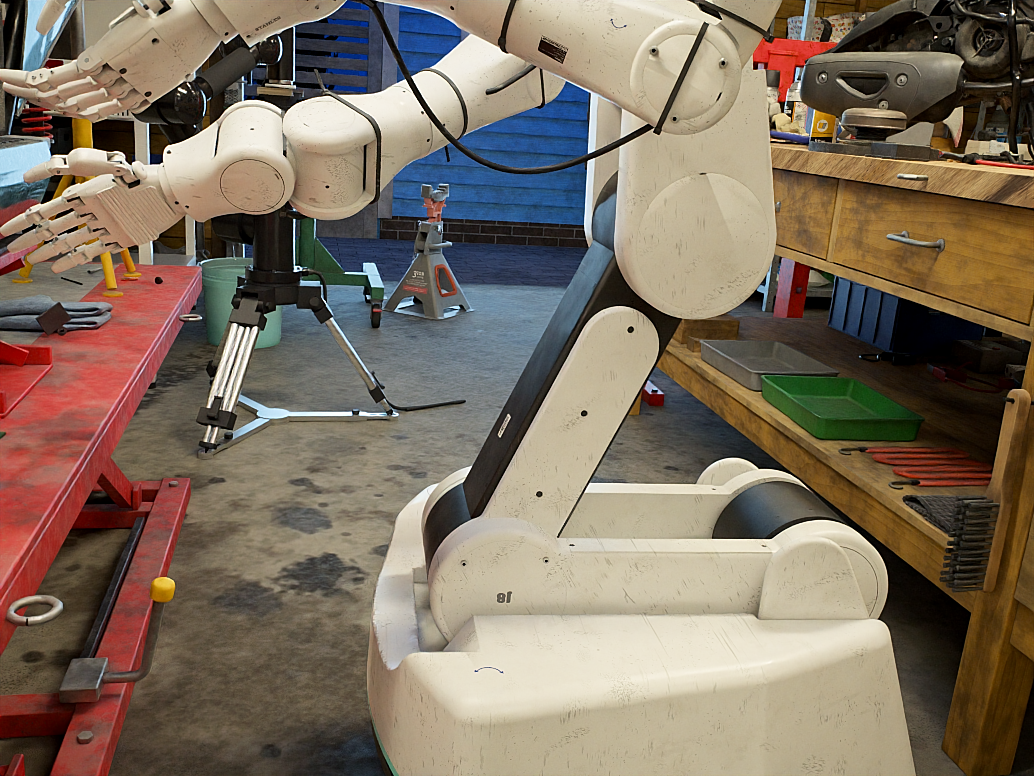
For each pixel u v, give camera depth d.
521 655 0.952
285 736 1.407
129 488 1.992
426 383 3.231
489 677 0.911
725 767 0.954
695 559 1.053
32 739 1.362
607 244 1.022
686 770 0.943
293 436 2.641
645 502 1.210
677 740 0.936
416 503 1.296
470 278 5.264
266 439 2.604
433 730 0.912
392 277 5.126
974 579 1.348
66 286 1.871
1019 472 1.329
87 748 1.283
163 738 1.384
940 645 1.793
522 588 1.034
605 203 1.043
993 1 1.918
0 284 1.846
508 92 1.086
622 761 0.922
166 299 1.823
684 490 1.225
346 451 2.558
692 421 3.028
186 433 2.605
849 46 2.241
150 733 1.393
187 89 2.289
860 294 2.863
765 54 3.093
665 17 0.758
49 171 0.912
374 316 3.914
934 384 2.408
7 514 0.888
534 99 1.122
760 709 0.961
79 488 1.024
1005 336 3.130
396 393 3.097
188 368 3.206
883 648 1.047
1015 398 1.287
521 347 3.815
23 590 0.823
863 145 1.787
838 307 2.981
